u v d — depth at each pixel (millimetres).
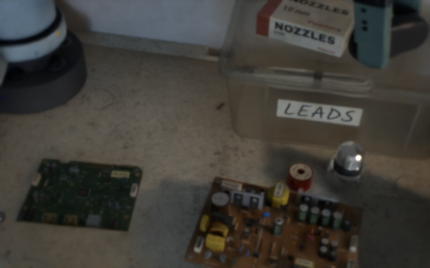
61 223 683
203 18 910
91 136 791
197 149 775
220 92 860
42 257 652
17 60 776
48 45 785
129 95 853
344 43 712
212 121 815
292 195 674
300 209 634
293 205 664
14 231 677
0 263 646
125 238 672
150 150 773
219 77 885
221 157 766
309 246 624
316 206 657
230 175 743
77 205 703
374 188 730
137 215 696
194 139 789
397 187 732
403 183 737
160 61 912
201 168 751
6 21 747
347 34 711
